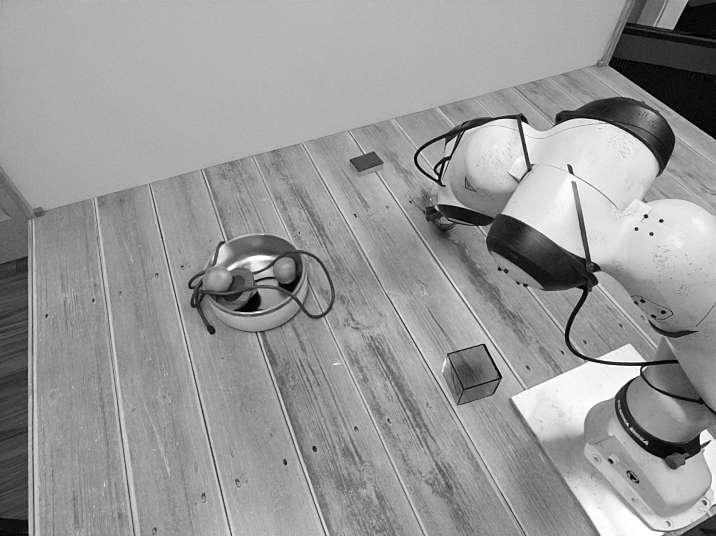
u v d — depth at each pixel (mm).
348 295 1093
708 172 1347
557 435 878
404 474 853
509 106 1550
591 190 461
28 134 1109
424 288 1104
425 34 1337
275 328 1040
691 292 447
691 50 1957
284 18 1150
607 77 1654
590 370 958
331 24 1207
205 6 1062
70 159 1192
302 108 1352
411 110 1518
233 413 923
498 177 542
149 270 1140
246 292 995
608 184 461
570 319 561
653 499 777
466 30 1381
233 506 822
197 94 1201
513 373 972
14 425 1679
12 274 2093
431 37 1352
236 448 882
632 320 1048
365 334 1030
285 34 1179
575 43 1590
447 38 1375
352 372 975
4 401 1734
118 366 986
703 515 788
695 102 2060
